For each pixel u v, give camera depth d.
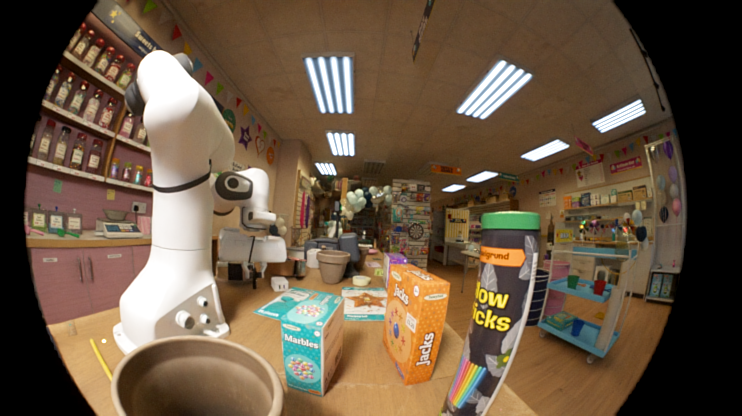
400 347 0.204
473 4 0.802
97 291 0.327
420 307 0.177
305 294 0.436
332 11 1.129
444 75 1.840
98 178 0.464
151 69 0.164
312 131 3.704
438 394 0.145
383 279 0.669
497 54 1.246
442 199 11.049
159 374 0.054
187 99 0.155
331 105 2.655
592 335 0.563
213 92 1.670
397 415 0.121
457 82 1.906
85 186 0.391
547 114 1.837
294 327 0.160
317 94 2.377
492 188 6.275
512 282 0.089
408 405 0.135
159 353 0.065
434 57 1.589
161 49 0.653
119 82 0.431
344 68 1.858
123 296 0.118
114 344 0.071
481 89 1.826
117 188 0.706
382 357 0.233
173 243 0.194
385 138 3.869
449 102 2.359
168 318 0.145
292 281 0.577
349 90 2.279
